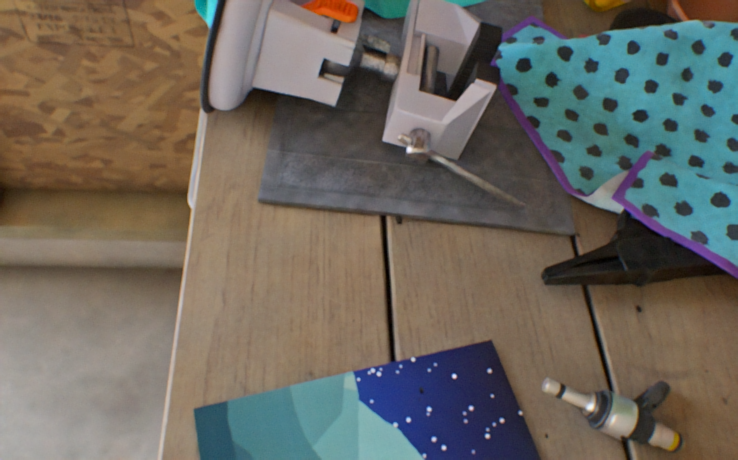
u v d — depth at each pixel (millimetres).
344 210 403
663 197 414
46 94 1087
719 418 350
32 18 966
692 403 354
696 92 475
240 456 315
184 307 358
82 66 1042
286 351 349
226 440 319
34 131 1156
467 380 347
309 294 370
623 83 472
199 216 392
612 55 477
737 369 368
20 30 982
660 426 332
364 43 426
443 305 374
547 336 369
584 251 404
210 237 385
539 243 404
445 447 326
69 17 967
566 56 477
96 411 1191
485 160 432
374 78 466
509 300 379
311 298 368
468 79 422
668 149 454
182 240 1287
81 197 1282
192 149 1209
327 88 400
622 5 549
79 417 1182
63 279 1332
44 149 1194
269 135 433
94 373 1230
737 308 391
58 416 1180
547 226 407
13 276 1326
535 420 341
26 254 1306
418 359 352
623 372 360
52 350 1247
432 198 411
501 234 405
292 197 401
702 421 349
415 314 369
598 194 412
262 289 369
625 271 378
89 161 1225
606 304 384
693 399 355
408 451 324
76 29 984
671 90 471
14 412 1177
